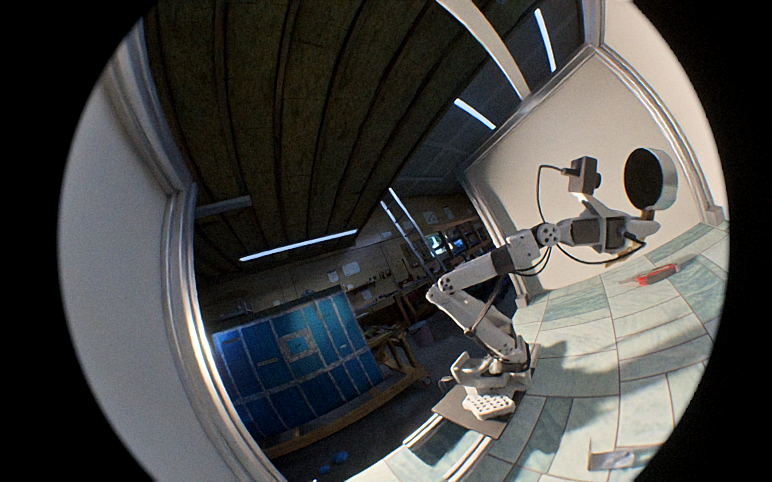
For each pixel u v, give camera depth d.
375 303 3.268
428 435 0.179
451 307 0.210
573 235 0.117
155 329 0.067
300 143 1.274
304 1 0.311
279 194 1.681
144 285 0.068
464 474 0.085
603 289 0.233
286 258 3.443
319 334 1.212
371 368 1.271
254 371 0.835
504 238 0.529
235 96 0.604
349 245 4.295
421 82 1.164
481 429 0.140
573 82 0.204
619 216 0.084
